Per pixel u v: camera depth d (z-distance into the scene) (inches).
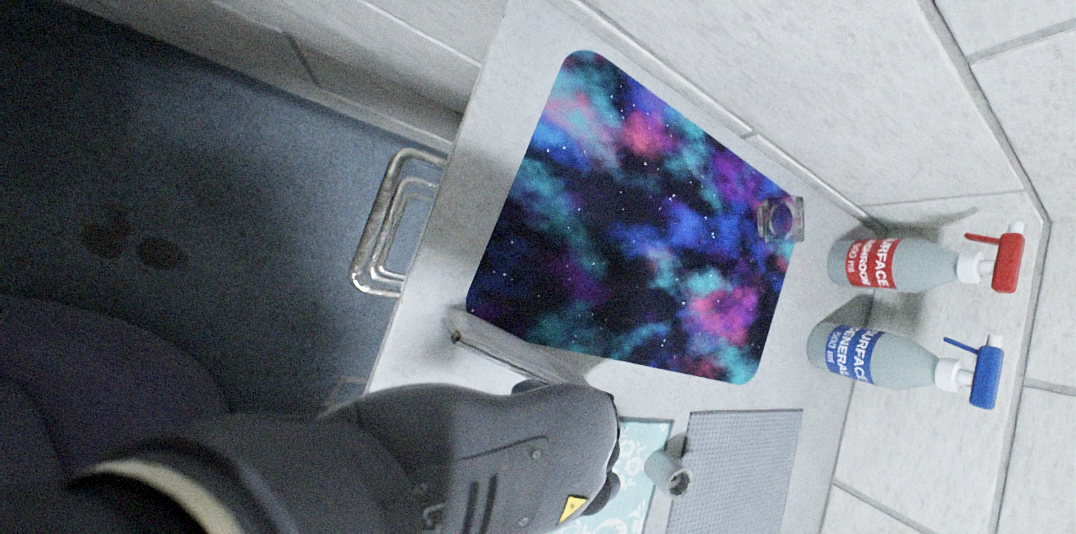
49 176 25.04
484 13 14.31
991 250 21.11
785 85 14.13
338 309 34.12
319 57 21.49
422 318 10.68
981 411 19.50
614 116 13.58
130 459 2.74
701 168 16.12
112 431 23.38
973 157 15.65
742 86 14.80
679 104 15.24
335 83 24.70
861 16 10.53
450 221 10.89
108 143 26.28
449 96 22.37
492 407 4.72
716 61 13.77
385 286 35.98
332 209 33.35
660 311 15.46
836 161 18.72
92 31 25.36
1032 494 17.28
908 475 21.21
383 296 13.07
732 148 17.13
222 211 29.60
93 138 25.91
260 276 31.09
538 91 12.02
